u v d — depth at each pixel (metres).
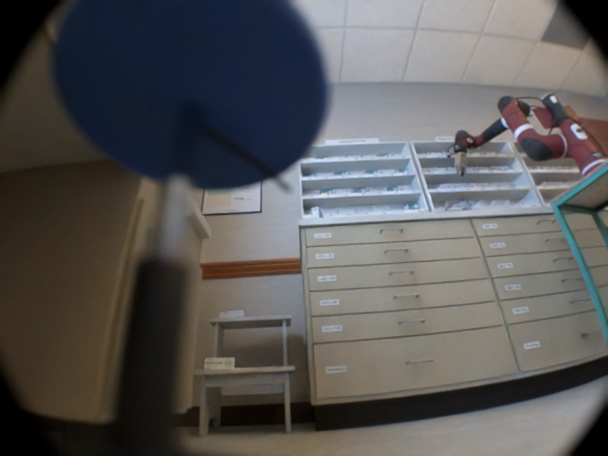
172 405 0.191
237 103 0.336
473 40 2.403
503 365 1.129
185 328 0.227
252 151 0.404
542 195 2.106
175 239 0.252
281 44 0.279
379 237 1.411
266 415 1.455
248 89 0.321
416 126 2.488
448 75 2.721
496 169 2.257
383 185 2.143
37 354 0.512
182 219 0.265
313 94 0.333
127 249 0.636
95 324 0.548
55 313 0.555
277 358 1.597
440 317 1.229
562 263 1.350
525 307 1.244
